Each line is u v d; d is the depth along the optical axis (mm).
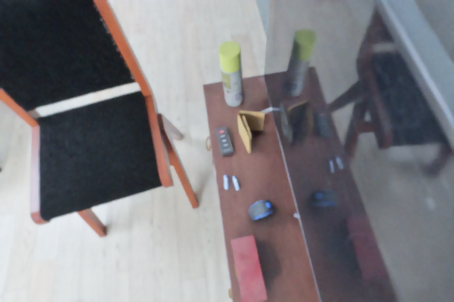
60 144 872
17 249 1207
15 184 1333
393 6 218
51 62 774
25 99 844
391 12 217
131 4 1826
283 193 793
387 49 227
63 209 816
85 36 747
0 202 1299
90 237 1216
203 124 1428
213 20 1734
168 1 1823
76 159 845
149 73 1580
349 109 314
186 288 1117
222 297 1099
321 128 419
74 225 1240
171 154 1017
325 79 370
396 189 248
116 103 930
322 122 410
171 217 1237
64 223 1246
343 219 392
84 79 845
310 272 706
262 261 721
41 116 937
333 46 328
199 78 1551
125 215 1250
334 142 376
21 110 877
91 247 1198
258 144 860
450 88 184
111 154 847
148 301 1103
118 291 1123
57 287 1138
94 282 1140
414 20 211
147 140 880
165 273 1143
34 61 760
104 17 734
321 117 411
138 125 899
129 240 1204
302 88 481
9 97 833
